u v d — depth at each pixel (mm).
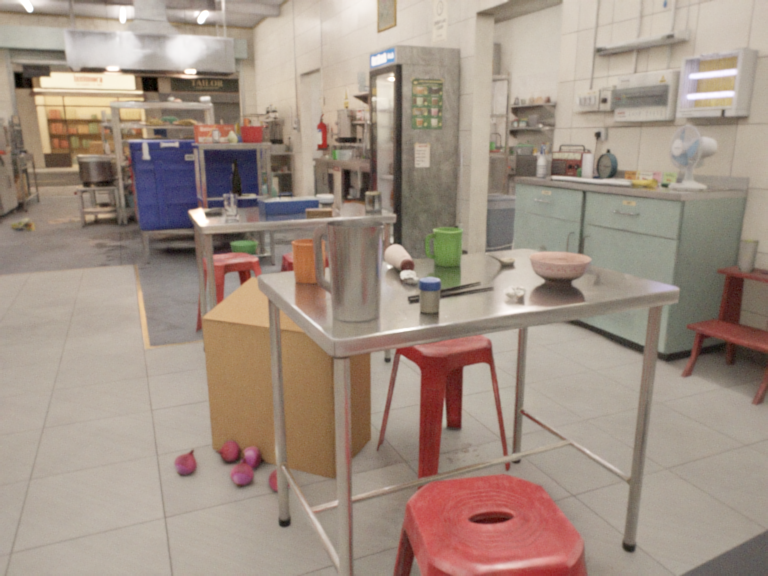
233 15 11268
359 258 1155
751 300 2989
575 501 1877
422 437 1912
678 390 2696
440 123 5285
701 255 2916
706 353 3140
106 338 3421
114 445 2229
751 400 2591
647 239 2988
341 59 7915
